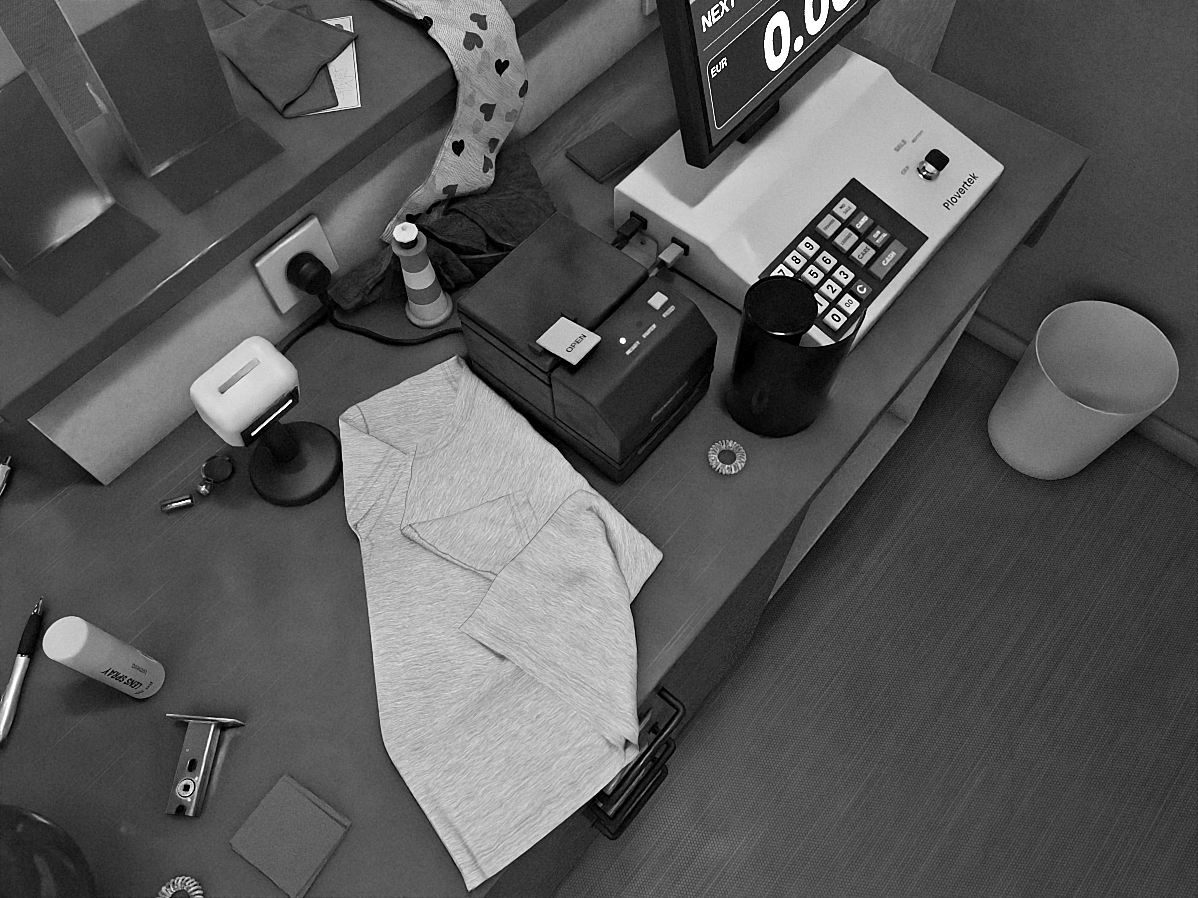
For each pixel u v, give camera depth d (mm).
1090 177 1586
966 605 1748
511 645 800
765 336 772
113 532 881
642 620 827
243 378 744
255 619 837
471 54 912
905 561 1793
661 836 1571
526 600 824
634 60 1172
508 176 1030
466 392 928
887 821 1573
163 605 845
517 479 892
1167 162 1476
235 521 883
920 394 1560
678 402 875
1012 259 1826
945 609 1746
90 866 743
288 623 834
